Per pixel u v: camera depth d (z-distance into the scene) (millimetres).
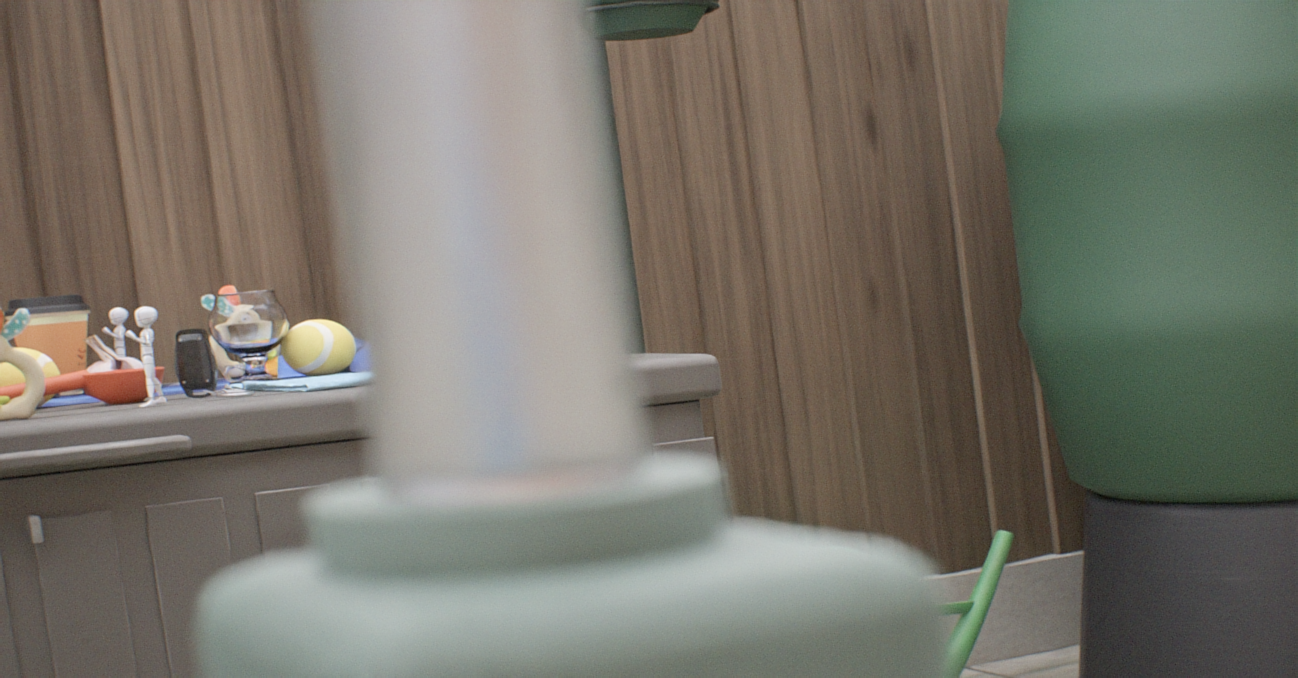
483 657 240
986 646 2619
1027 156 2264
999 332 2647
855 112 2554
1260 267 2093
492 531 266
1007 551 2310
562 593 254
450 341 275
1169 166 2115
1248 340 2101
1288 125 2079
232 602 288
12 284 2099
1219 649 2174
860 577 265
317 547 289
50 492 1517
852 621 261
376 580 272
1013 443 2655
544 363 276
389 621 246
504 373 275
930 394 2593
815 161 2532
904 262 2575
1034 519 2673
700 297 2456
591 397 280
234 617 285
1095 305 2195
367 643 242
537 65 277
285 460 1598
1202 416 2143
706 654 251
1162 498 2218
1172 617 2200
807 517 2509
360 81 277
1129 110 2125
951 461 2610
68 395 1936
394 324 278
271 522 1590
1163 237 2128
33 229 2113
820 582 262
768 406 2497
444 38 272
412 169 274
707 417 2461
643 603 252
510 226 274
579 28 284
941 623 269
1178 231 2119
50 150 2110
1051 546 2690
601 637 247
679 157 2449
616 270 289
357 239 282
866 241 2558
